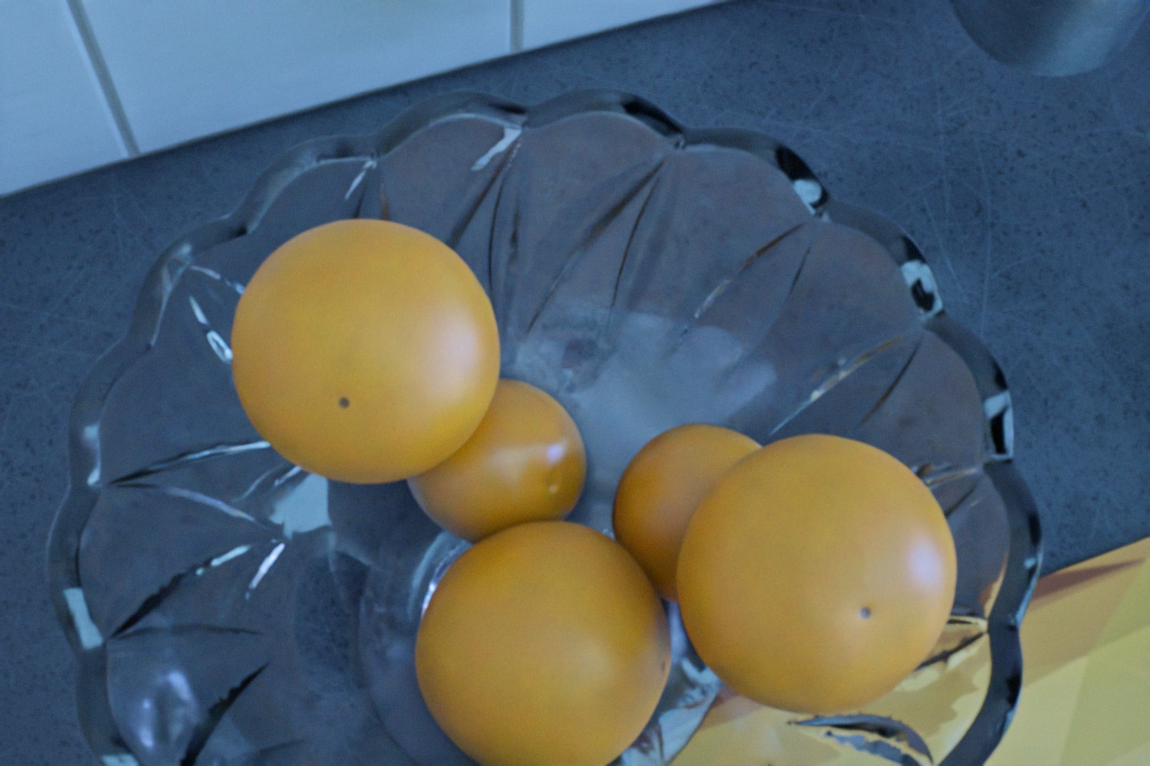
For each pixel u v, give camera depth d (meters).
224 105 0.578
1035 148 0.607
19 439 0.550
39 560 0.534
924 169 0.601
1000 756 0.516
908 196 0.597
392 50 0.582
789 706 0.388
